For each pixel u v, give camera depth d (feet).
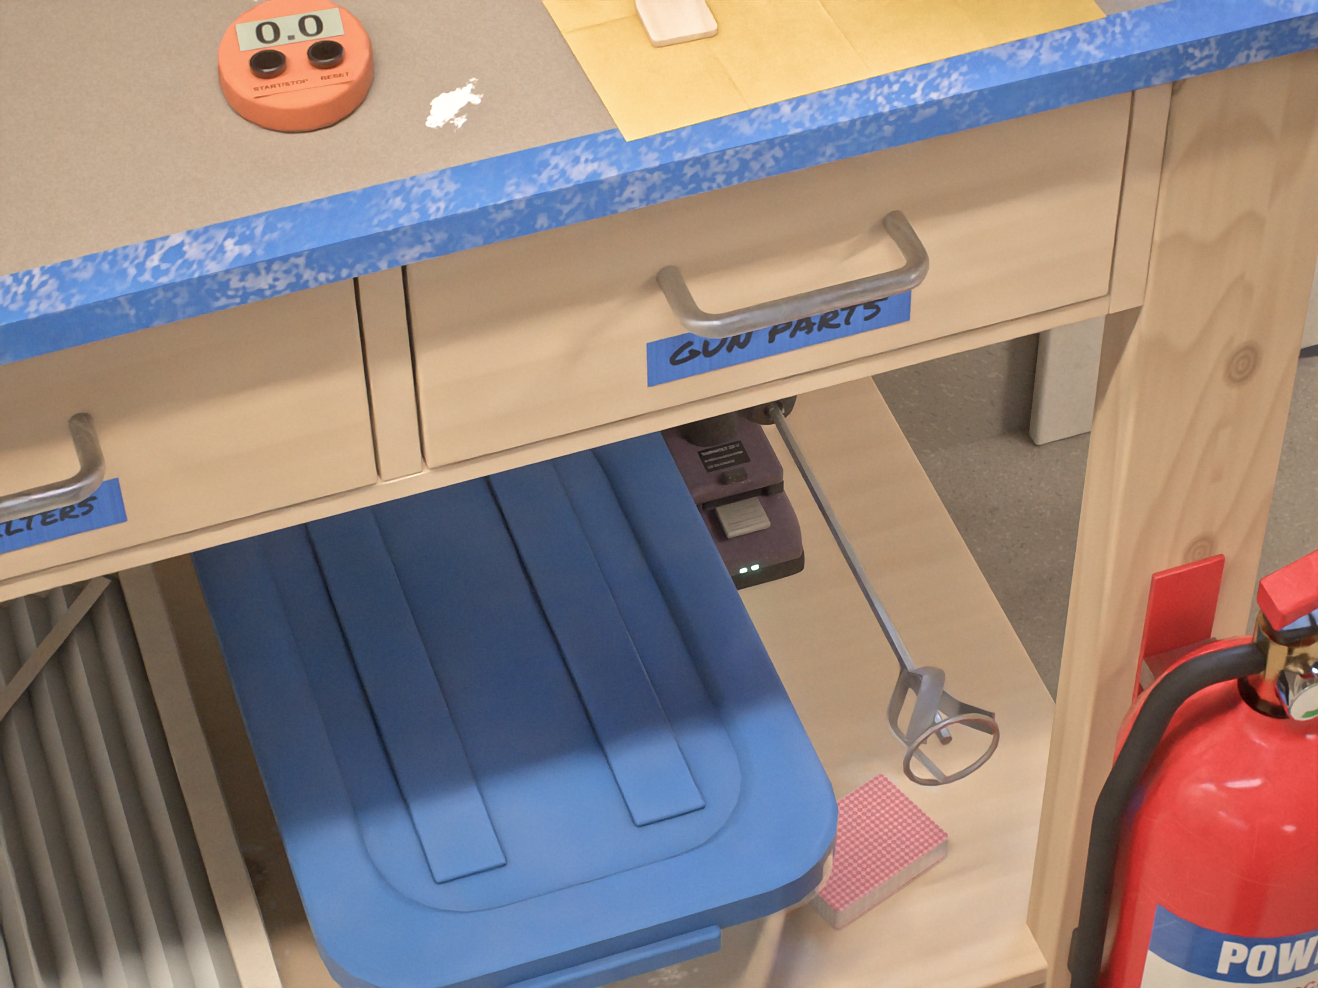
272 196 3.713
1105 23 3.928
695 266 3.992
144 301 3.609
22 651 6.099
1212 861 4.591
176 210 3.699
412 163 3.752
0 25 3.972
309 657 5.484
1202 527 4.789
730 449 6.285
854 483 6.507
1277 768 4.555
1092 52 3.885
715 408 4.211
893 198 4.028
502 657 5.477
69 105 3.848
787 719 5.335
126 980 5.491
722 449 6.286
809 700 6.086
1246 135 4.176
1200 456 4.656
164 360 3.789
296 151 3.773
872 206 4.025
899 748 5.995
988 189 4.077
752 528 6.221
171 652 6.035
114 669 6.049
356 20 3.873
